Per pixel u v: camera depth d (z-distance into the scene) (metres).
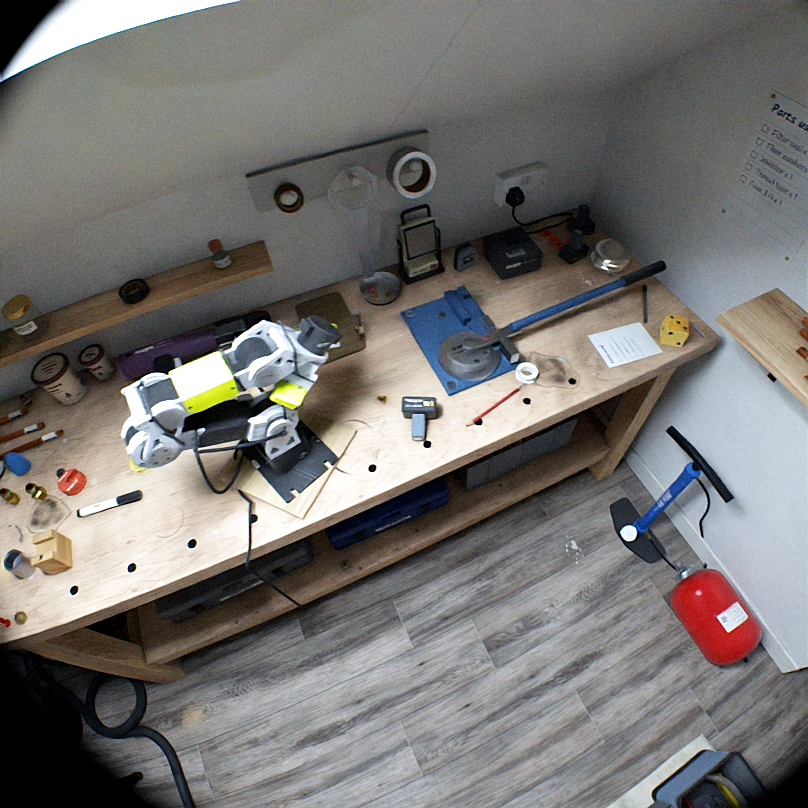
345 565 1.361
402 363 1.078
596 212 1.478
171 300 0.961
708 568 1.427
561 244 1.346
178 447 0.689
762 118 0.872
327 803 1.156
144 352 1.015
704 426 1.367
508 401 1.010
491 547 1.630
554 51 0.768
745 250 1.035
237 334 1.099
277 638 1.442
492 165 1.212
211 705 1.308
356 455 0.931
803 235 0.888
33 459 0.917
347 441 0.939
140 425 0.605
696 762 1.151
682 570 1.453
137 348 1.114
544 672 1.381
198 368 0.675
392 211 1.177
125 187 0.753
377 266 1.283
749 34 0.819
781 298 0.966
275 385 0.752
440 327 1.132
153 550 0.807
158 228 0.935
